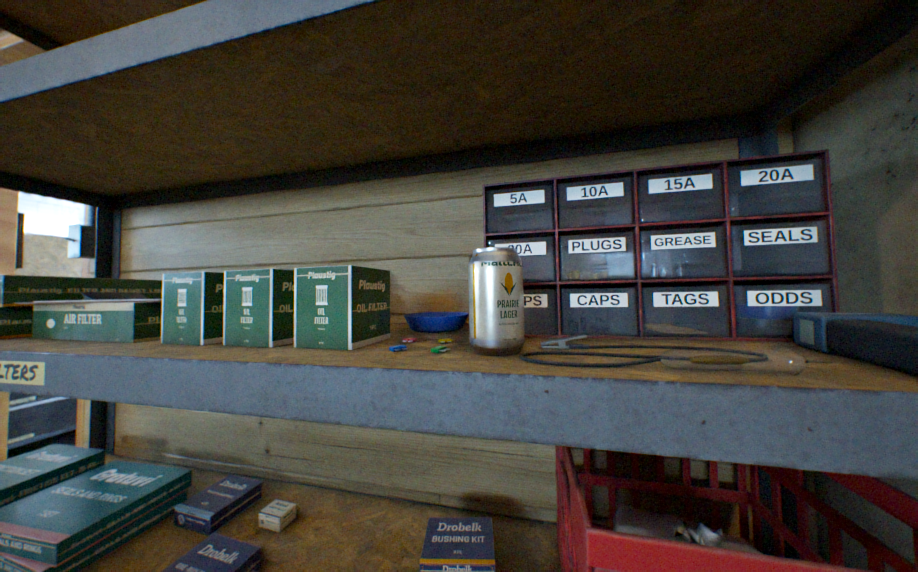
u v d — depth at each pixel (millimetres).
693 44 384
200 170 738
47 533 491
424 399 253
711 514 499
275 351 359
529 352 310
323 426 725
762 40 380
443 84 449
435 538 479
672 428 209
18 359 382
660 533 393
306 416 279
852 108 429
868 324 254
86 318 481
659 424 211
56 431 1862
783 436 195
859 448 186
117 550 544
